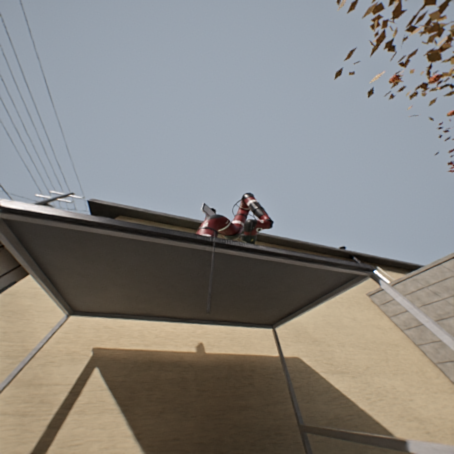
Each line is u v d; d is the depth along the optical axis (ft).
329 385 4.595
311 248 12.043
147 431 3.074
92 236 2.187
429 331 6.339
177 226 10.226
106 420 3.060
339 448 3.554
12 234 2.111
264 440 3.366
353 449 3.599
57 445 2.709
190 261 2.626
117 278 2.947
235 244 2.304
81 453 2.703
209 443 3.145
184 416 3.363
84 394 3.265
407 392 5.003
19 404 2.959
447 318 6.042
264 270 2.856
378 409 4.399
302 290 3.424
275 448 3.311
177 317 4.405
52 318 4.239
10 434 2.683
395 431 4.078
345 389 4.614
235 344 4.892
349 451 3.555
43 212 1.808
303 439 3.096
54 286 3.105
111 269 2.742
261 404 3.849
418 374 5.643
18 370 2.920
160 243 2.311
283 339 5.446
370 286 10.079
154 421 3.201
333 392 4.469
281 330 5.724
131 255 2.489
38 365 3.444
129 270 2.774
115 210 9.303
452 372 5.576
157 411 3.325
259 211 3.463
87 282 3.025
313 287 3.339
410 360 6.063
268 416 3.700
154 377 3.764
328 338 5.951
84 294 3.359
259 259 2.625
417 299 6.924
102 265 2.657
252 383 4.160
